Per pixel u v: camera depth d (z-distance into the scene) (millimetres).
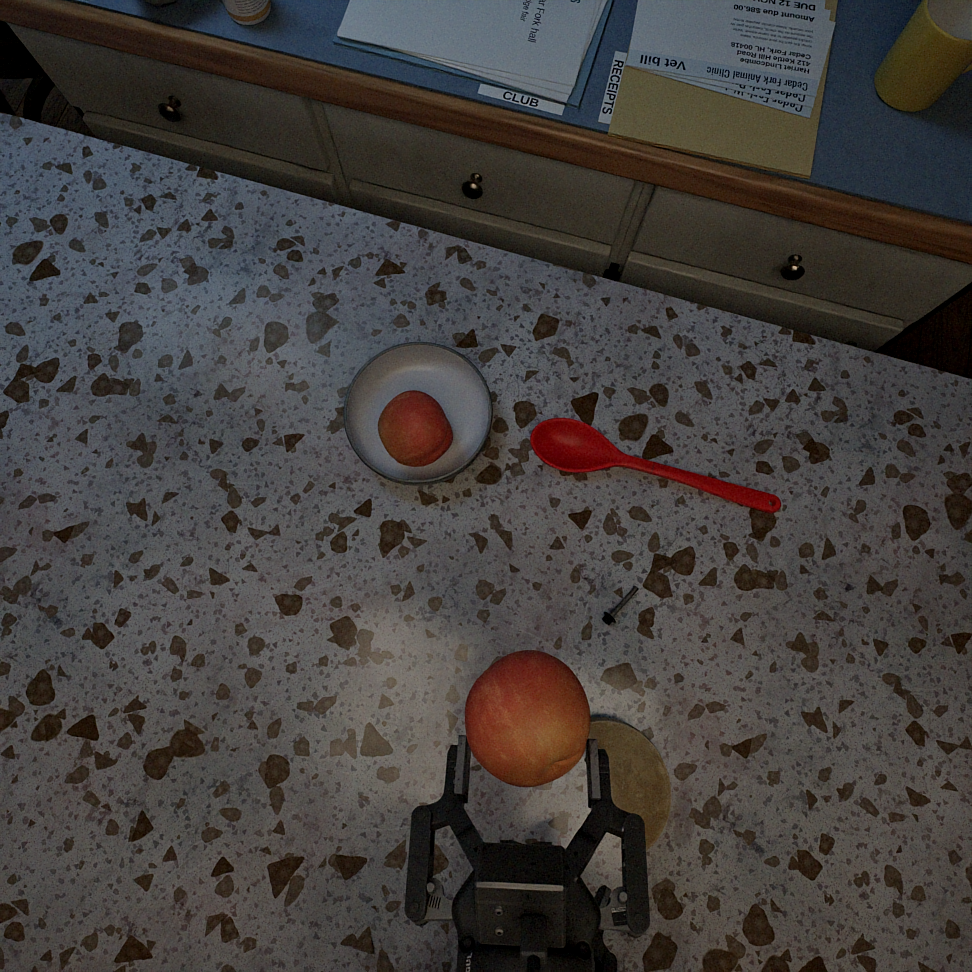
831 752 692
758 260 862
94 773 682
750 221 797
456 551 738
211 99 863
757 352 795
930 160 719
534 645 715
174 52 770
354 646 713
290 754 688
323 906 656
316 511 747
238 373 785
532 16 748
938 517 750
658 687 706
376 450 754
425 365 776
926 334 1673
